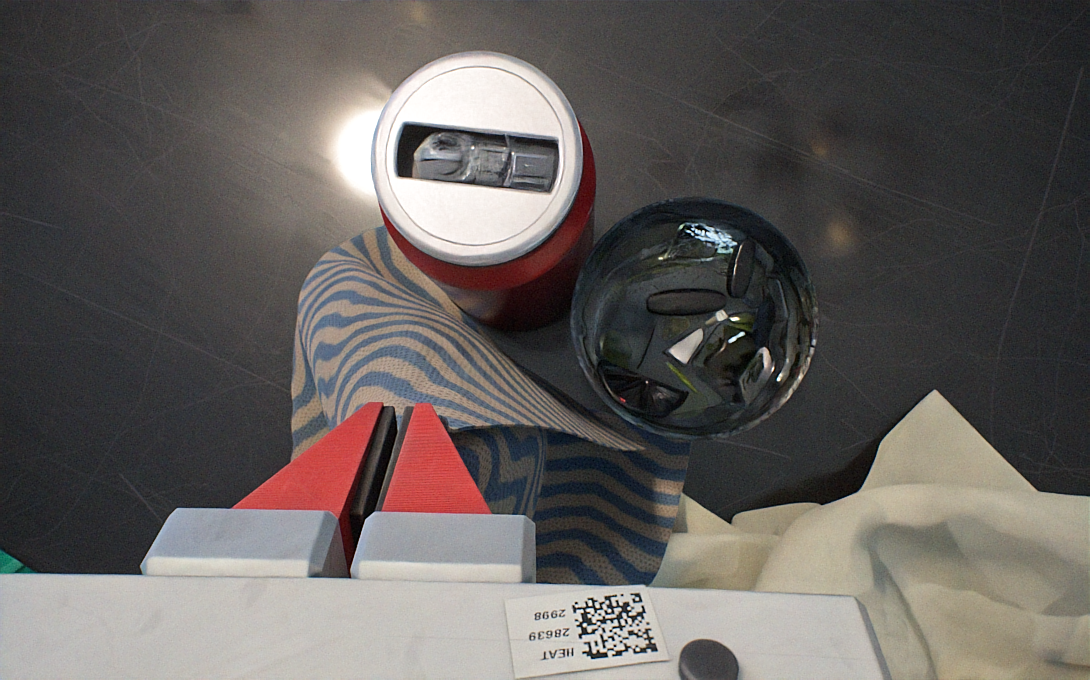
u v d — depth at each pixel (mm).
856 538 317
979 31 387
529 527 115
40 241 407
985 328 375
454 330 262
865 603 315
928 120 385
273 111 406
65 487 396
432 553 110
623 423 379
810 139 387
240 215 402
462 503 124
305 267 398
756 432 377
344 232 398
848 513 321
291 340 395
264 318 397
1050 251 376
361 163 401
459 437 180
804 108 389
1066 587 318
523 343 388
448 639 92
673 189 389
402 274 386
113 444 396
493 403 200
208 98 408
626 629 93
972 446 369
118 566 391
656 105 394
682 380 309
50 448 398
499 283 265
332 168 401
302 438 383
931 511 319
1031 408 370
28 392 401
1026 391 371
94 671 90
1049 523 307
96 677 89
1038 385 371
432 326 253
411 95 250
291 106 405
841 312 379
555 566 334
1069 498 310
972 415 372
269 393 393
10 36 418
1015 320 374
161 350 399
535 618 94
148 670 90
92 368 400
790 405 377
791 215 385
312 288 333
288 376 394
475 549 111
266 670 90
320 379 276
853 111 387
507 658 90
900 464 361
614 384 310
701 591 97
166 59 411
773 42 393
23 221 409
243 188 403
